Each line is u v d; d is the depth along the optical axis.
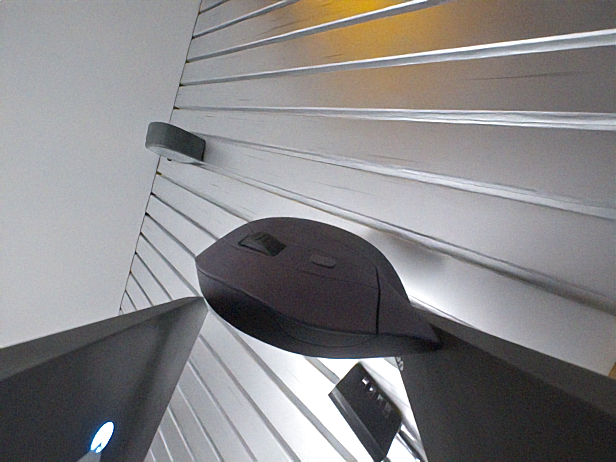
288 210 0.270
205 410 0.320
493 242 0.156
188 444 0.341
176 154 0.376
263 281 0.067
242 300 0.068
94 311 0.519
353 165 0.239
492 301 0.153
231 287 0.069
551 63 0.149
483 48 0.173
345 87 0.241
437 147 0.183
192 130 0.436
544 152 0.146
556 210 0.140
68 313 0.482
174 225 0.437
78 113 0.395
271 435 0.249
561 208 0.147
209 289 0.079
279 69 0.306
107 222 0.480
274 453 0.244
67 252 0.447
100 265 0.497
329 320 0.058
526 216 0.148
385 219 0.201
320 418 0.217
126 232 0.514
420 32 0.201
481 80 0.170
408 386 0.071
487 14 0.173
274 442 0.245
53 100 0.369
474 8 0.178
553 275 0.138
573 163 0.138
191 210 0.405
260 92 0.325
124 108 0.439
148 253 0.494
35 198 0.390
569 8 0.147
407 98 0.201
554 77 0.147
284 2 0.319
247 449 0.271
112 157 0.450
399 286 0.113
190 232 0.398
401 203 0.195
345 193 0.227
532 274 0.152
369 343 0.059
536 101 0.151
